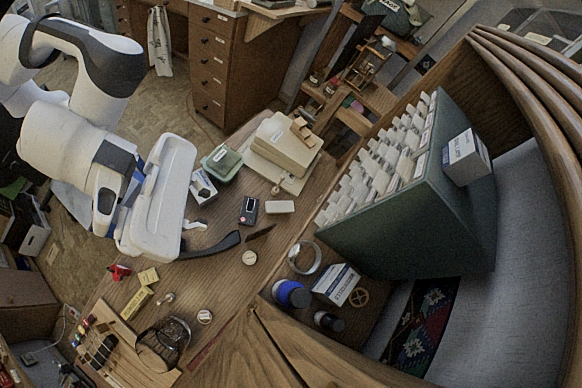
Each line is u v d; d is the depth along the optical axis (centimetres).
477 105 29.4
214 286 48.1
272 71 119.7
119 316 35.7
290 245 39.4
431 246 22.5
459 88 29.7
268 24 61.1
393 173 25.6
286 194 62.9
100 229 15.9
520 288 17.0
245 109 131.9
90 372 24.9
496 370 12.1
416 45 58.3
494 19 37.6
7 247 33.2
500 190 31.6
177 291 44.3
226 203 56.1
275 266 37.2
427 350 25.5
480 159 14.4
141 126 117.8
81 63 11.2
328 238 38.4
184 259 44.3
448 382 17.2
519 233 22.2
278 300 30.1
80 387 17.9
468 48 22.3
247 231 55.6
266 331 17.7
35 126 8.3
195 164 124.1
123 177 18.4
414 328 32.0
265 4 50.3
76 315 62.6
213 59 81.0
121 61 14.0
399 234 24.8
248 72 98.4
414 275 30.4
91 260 81.3
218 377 16.1
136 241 19.3
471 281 27.4
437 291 33.7
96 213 14.9
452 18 35.3
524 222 22.0
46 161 10.6
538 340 9.2
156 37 82.4
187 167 29.4
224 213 55.1
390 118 46.5
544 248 15.8
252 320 23.0
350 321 37.8
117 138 18.4
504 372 10.8
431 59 77.7
